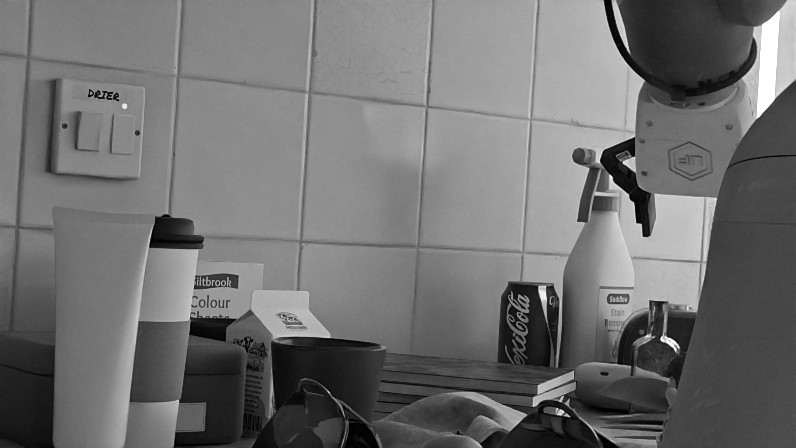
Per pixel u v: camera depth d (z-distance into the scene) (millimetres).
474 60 1633
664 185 1319
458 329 1633
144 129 1393
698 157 1288
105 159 1357
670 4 1156
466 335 1641
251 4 1458
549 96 1702
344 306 1539
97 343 918
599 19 1746
